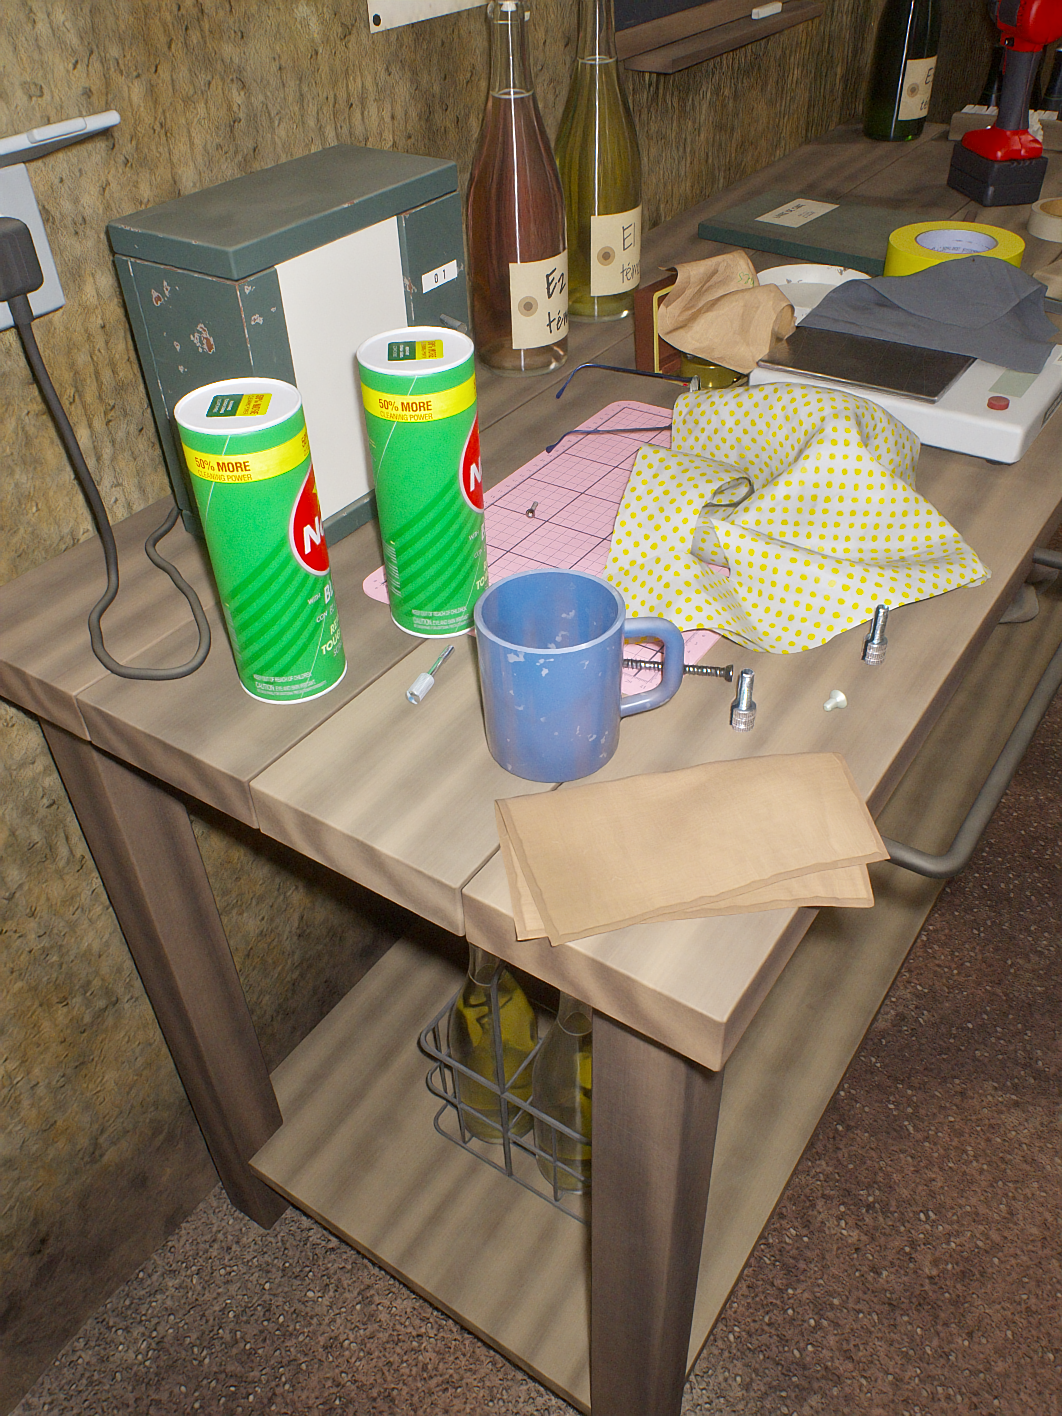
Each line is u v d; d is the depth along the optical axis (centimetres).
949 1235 123.3
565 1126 102.7
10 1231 105.4
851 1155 130.7
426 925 140.7
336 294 74.7
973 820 61.6
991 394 90.3
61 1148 107.4
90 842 91.1
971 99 225.8
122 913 96.0
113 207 78.8
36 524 82.2
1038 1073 138.2
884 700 67.5
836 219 133.5
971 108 167.7
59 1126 106.1
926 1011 145.4
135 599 78.6
